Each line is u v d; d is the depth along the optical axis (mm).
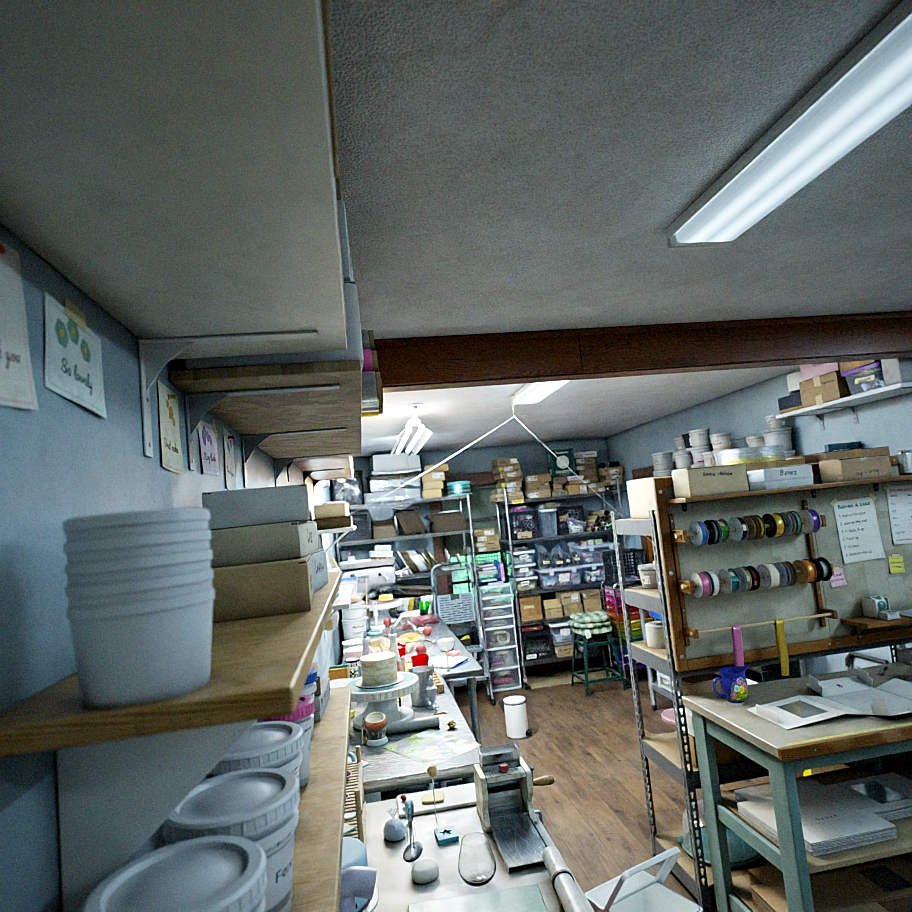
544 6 874
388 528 6027
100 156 450
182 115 415
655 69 1027
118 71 371
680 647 2657
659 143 1245
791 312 2595
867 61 1005
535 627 6196
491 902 1394
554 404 4364
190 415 1076
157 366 865
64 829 539
